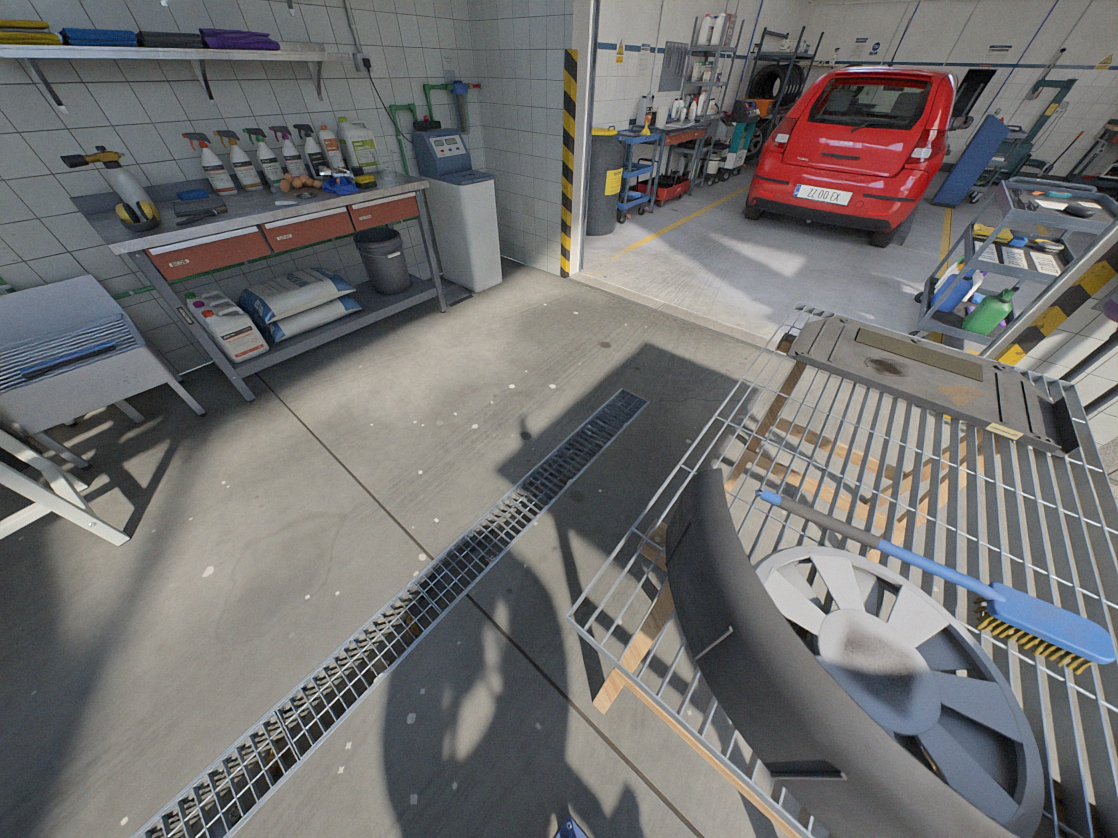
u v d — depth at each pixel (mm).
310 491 1637
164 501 1589
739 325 2748
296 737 1042
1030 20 5816
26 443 1706
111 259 1819
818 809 415
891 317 2874
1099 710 521
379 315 2431
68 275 1738
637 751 1029
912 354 1156
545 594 1333
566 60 2312
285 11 1887
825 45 7346
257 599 1305
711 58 5172
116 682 1123
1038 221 1932
